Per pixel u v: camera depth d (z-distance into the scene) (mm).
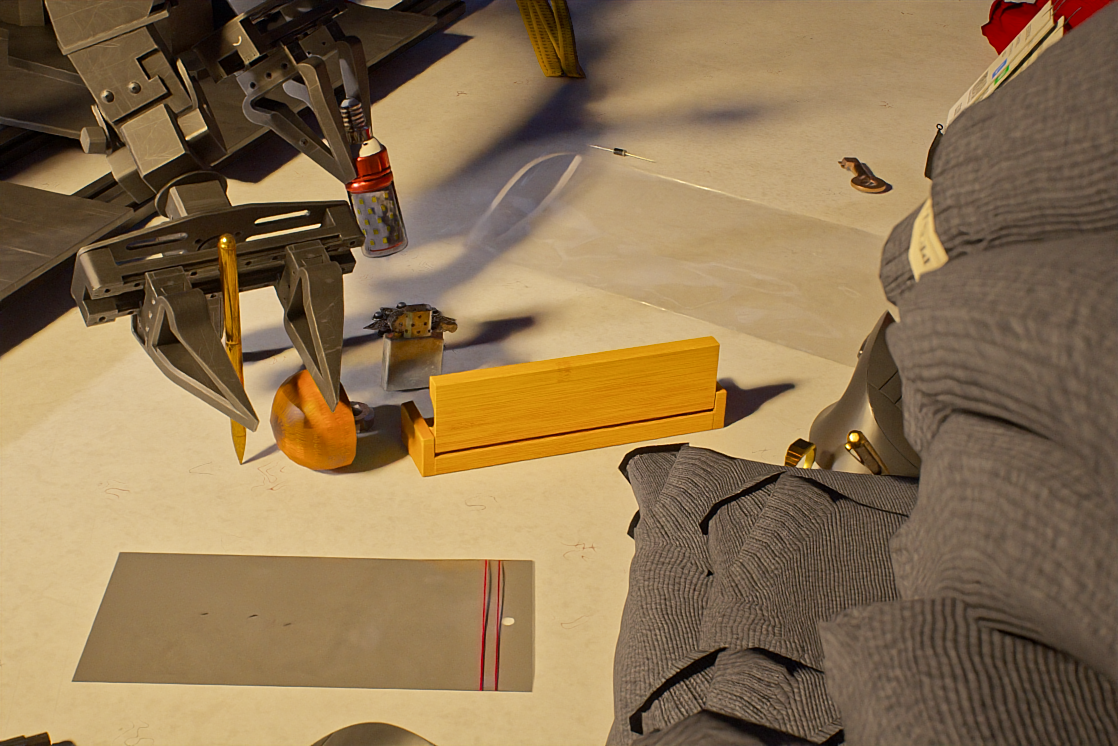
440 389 882
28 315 1050
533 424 914
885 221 1234
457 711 739
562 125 1381
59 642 770
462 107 1409
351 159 1013
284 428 880
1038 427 264
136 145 875
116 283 832
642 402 933
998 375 269
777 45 1591
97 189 1153
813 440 939
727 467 845
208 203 886
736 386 1007
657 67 1520
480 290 1107
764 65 1537
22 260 1036
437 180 1268
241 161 1285
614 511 883
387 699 745
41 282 1084
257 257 872
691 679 603
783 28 1639
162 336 856
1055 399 243
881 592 702
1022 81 313
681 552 767
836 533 747
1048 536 258
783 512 754
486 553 845
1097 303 220
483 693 751
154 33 912
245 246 870
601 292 1111
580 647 782
